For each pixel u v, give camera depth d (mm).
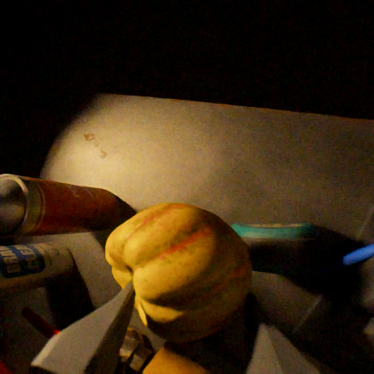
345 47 736
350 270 132
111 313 103
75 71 1730
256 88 941
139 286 112
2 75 2372
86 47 1748
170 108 320
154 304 106
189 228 122
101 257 300
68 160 400
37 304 327
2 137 1998
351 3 746
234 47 1061
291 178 202
